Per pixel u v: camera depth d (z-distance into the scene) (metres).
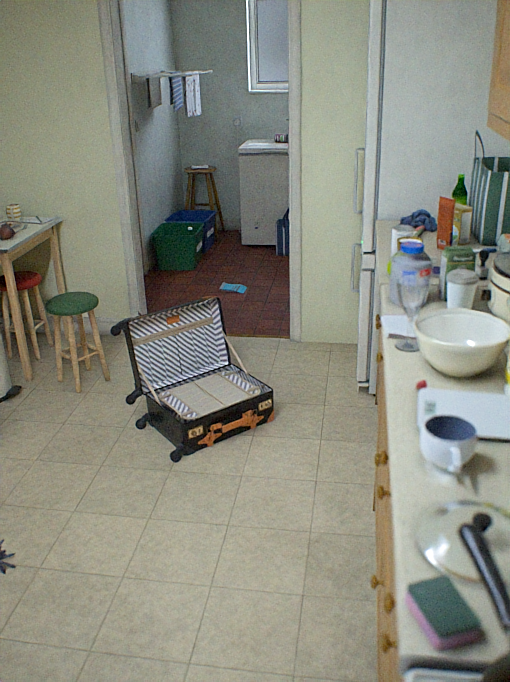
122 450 2.875
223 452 2.841
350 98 3.252
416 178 2.741
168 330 3.124
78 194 3.686
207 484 2.638
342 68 3.198
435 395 1.393
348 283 3.664
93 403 3.260
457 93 2.576
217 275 4.986
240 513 2.469
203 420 2.816
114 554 2.283
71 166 3.623
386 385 1.497
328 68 3.208
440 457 1.148
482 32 2.468
